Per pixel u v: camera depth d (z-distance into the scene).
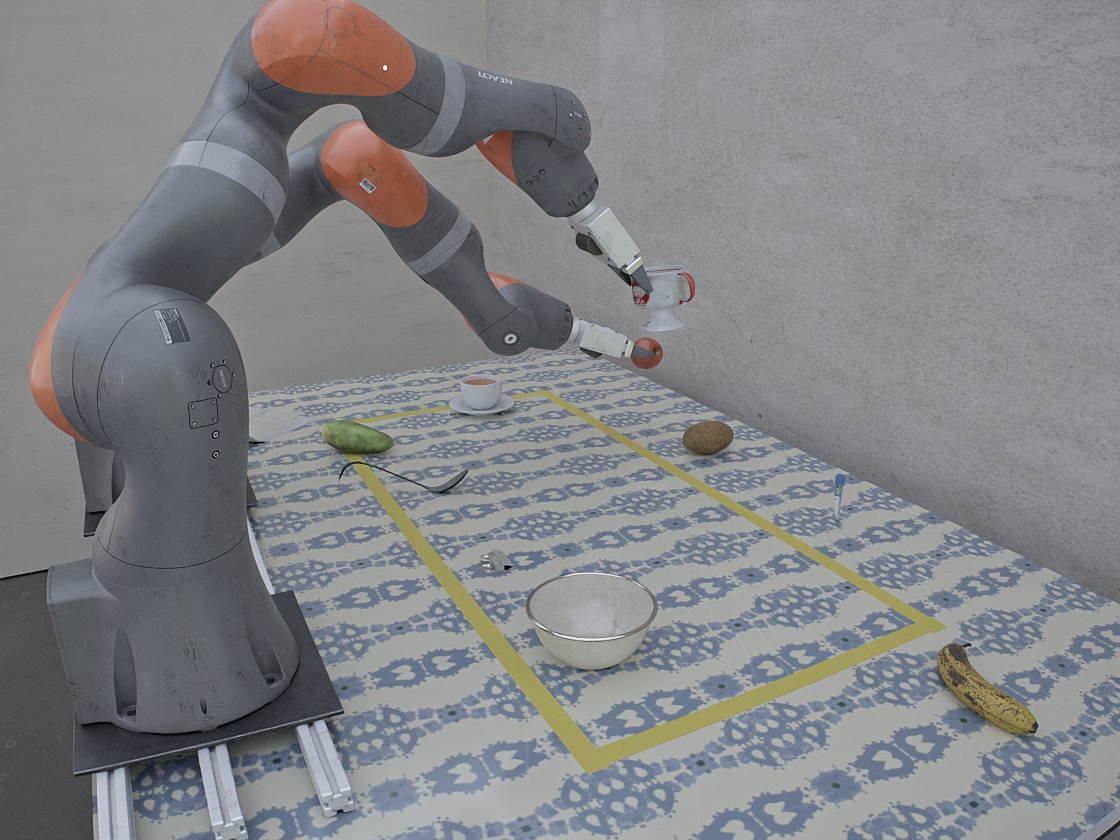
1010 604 1.136
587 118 1.224
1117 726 0.870
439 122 1.076
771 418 1.958
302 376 2.998
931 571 1.234
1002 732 0.881
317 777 0.797
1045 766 0.822
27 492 2.641
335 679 1.001
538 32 2.613
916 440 1.588
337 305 2.985
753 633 1.093
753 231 1.904
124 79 2.435
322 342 2.998
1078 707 0.909
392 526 1.399
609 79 2.309
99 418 0.758
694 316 2.156
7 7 2.200
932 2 1.365
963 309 1.443
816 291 1.762
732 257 1.985
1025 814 0.759
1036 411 1.343
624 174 2.327
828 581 1.216
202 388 0.772
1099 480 1.254
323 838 0.758
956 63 1.352
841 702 0.950
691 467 1.636
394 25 2.784
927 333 1.524
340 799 0.784
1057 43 1.178
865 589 1.191
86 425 0.773
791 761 0.859
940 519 1.402
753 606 1.157
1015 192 1.306
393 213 1.381
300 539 1.352
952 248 1.440
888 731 0.897
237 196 0.849
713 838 0.761
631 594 1.090
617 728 0.919
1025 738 0.867
